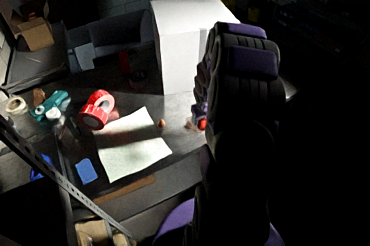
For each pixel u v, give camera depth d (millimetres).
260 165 269
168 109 1030
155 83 1167
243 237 284
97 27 2151
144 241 1316
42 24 1503
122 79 1215
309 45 2702
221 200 274
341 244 1197
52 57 1502
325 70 2324
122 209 1271
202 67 557
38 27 1501
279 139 1768
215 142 281
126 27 2181
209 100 319
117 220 1222
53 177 425
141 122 987
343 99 1176
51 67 1415
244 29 345
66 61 1447
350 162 1133
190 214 511
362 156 1124
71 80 1250
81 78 1254
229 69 292
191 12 973
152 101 1076
